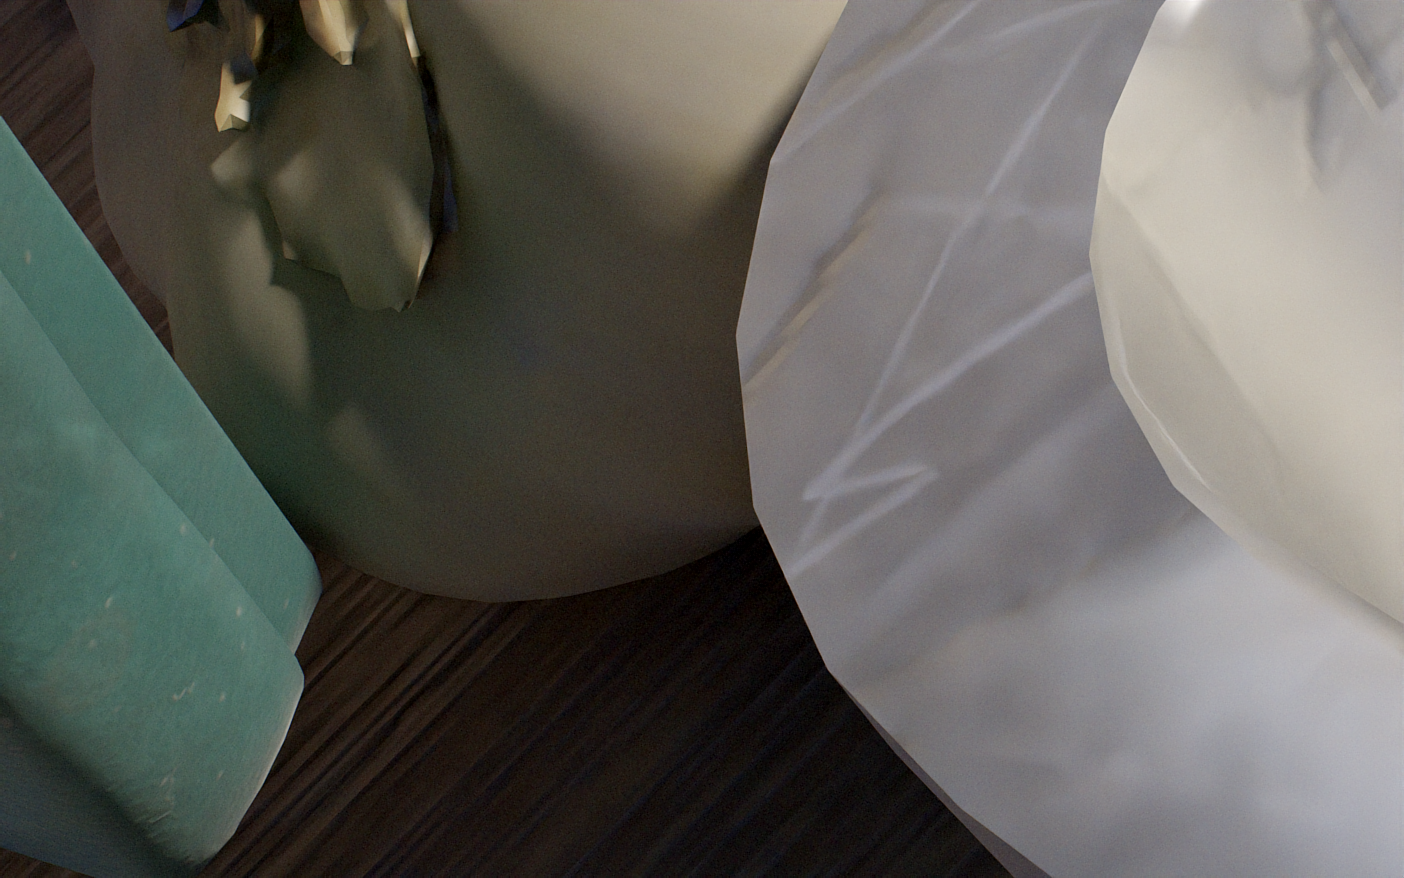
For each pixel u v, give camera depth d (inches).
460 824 5.04
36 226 3.69
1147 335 3.44
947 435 3.32
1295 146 3.67
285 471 4.55
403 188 4.21
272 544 4.42
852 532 3.30
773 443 3.39
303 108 4.39
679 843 4.89
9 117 6.27
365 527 4.54
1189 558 3.15
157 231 4.84
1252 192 3.64
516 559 4.54
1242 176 3.62
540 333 4.21
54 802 4.24
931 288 3.43
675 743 4.99
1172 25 3.53
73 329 3.82
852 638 3.23
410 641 5.27
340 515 4.54
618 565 4.61
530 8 3.98
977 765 3.11
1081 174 3.44
